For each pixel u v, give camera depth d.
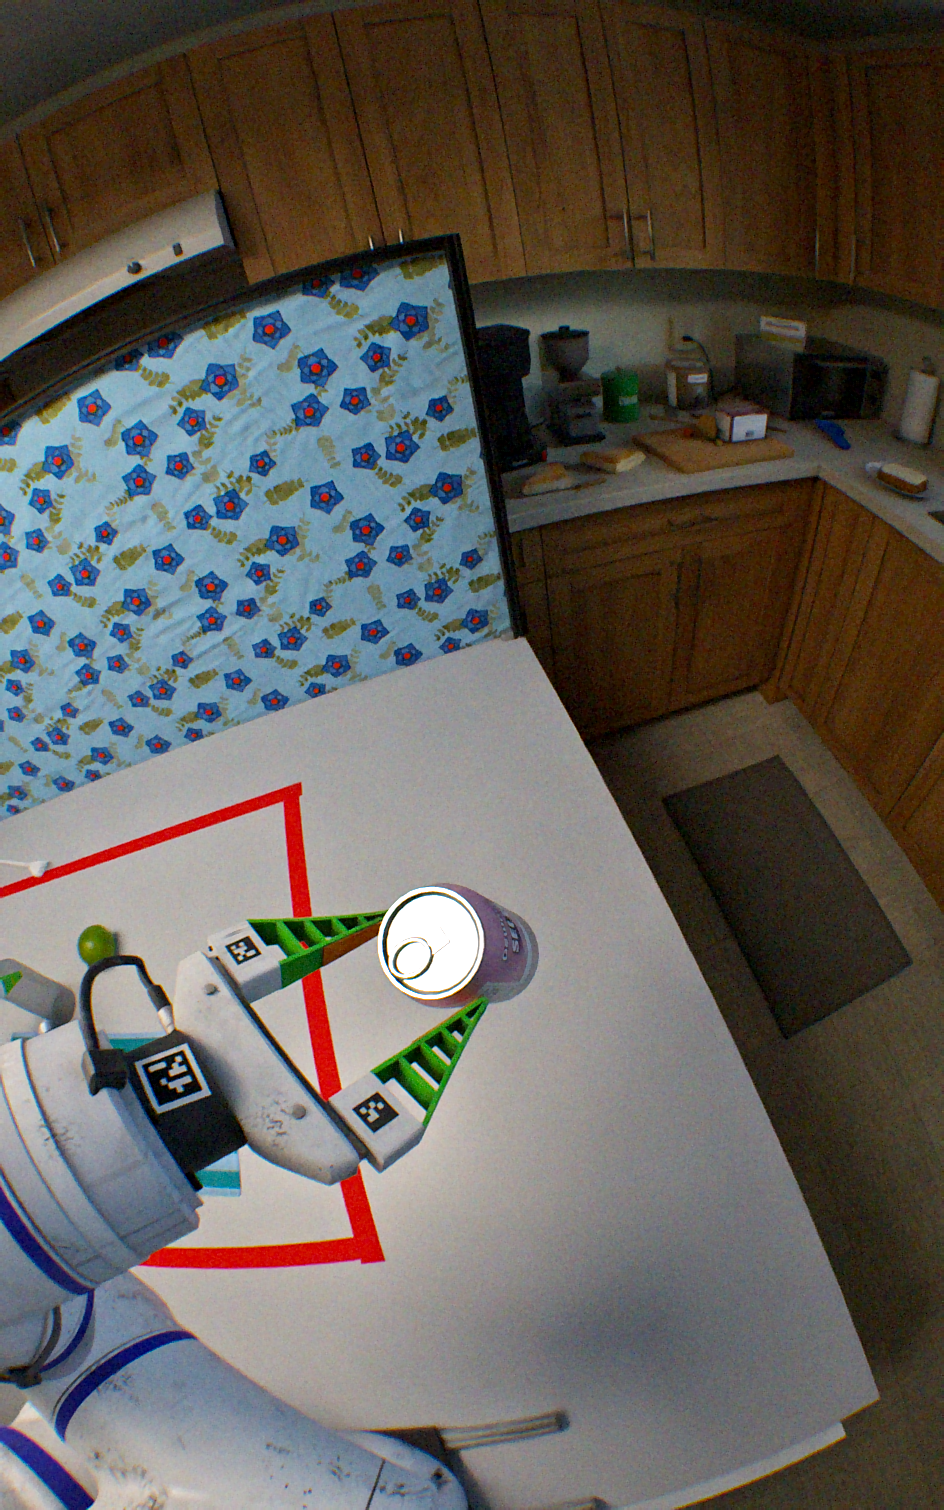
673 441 1.208
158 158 0.531
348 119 0.592
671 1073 0.526
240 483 0.682
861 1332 0.592
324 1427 0.107
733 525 1.259
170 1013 0.197
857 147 0.625
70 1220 0.093
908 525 0.929
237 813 0.854
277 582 0.815
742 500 1.215
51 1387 0.064
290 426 0.647
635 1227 0.422
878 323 1.179
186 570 0.746
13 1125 0.100
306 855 0.784
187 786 0.912
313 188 0.701
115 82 0.339
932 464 1.117
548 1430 0.260
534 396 1.440
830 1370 0.249
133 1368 0.092
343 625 0.913
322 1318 0.376
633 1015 0.577
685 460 1.124
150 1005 0.650
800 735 1.721
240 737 0.970
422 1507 0.067
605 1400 0.288
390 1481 0.079
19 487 0.544
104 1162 0.111
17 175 0.401
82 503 0.606
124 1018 0.638
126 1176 0.113
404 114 0.612
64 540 0.631
